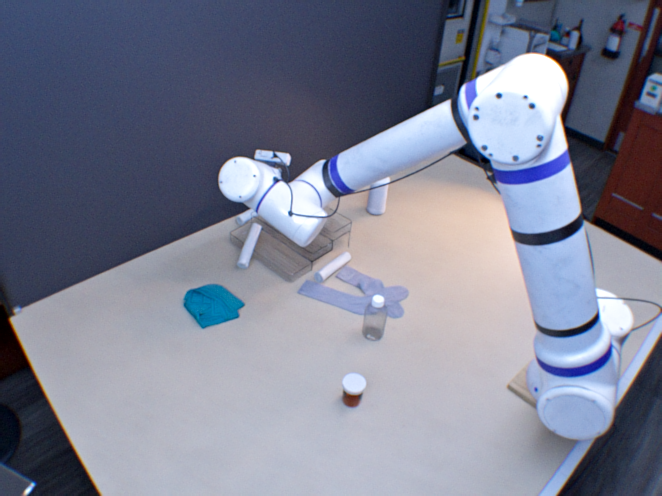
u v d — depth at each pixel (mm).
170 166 1513
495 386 1272
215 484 1017
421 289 1559
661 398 2243
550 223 809
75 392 1165
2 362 2059
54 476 1768
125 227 1504
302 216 1125
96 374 1215
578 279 850
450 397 1239
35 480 1742
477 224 1870
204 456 1067
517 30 3668
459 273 1633
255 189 1112
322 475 1053
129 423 1114
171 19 1276
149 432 1101
